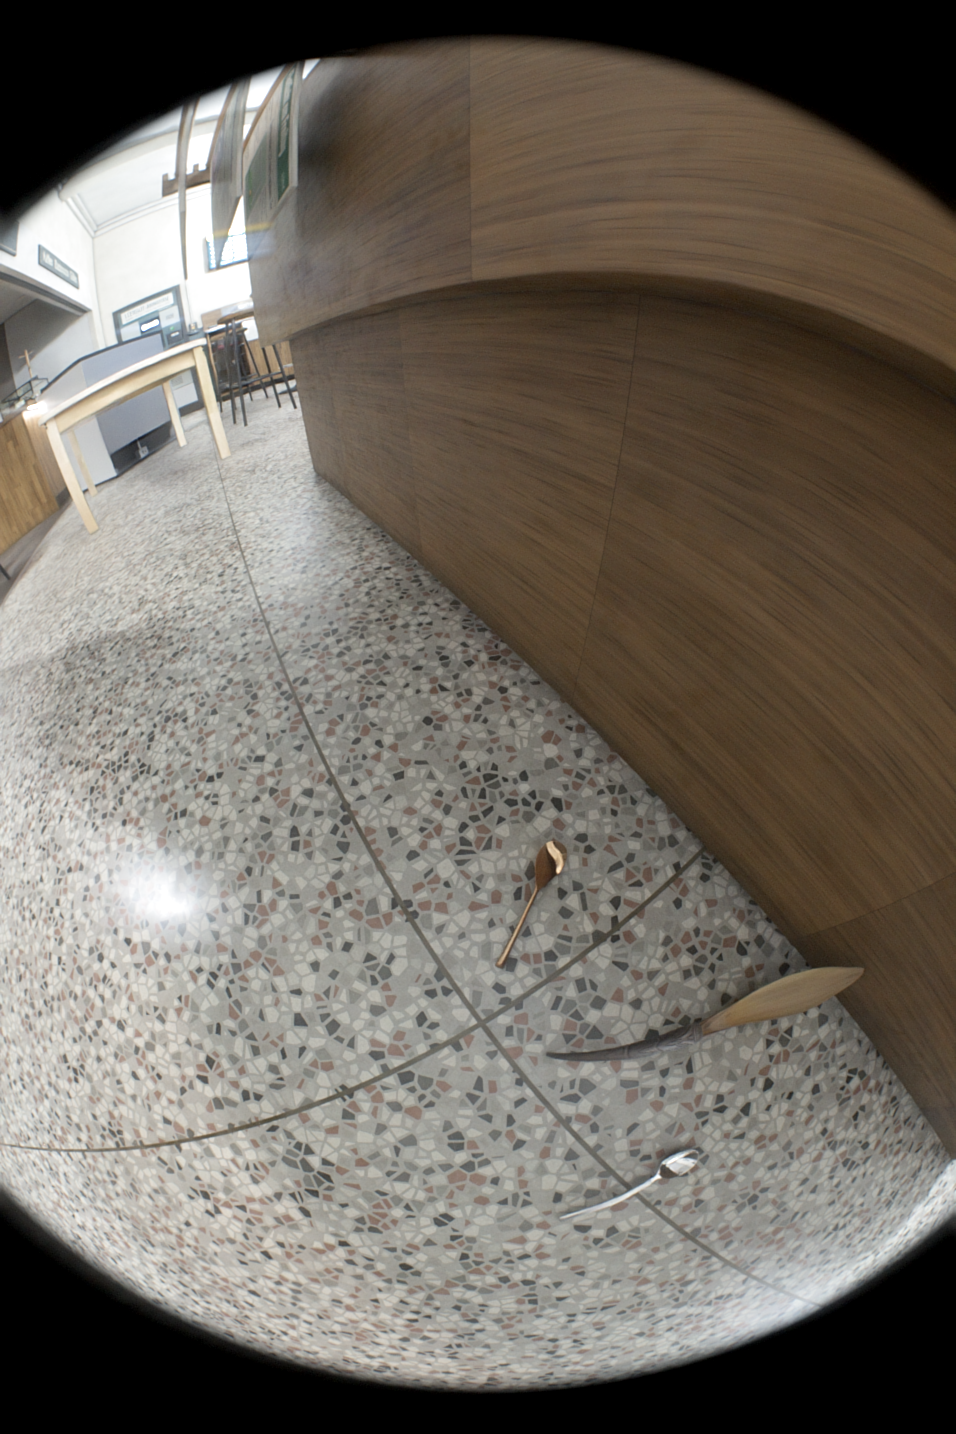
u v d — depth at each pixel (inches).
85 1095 6.34
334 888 14.46
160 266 63.10
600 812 16.44
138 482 55.95
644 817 16.24
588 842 15.67
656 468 9.50
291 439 54.58
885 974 8.05
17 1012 7.40
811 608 7.74
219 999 11.23
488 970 12.74
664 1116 8.88
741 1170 6.59
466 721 19.28
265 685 20.79
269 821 16.06
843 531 6.15
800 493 6.58
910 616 5.54
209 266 78.09
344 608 24.60
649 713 14.96
